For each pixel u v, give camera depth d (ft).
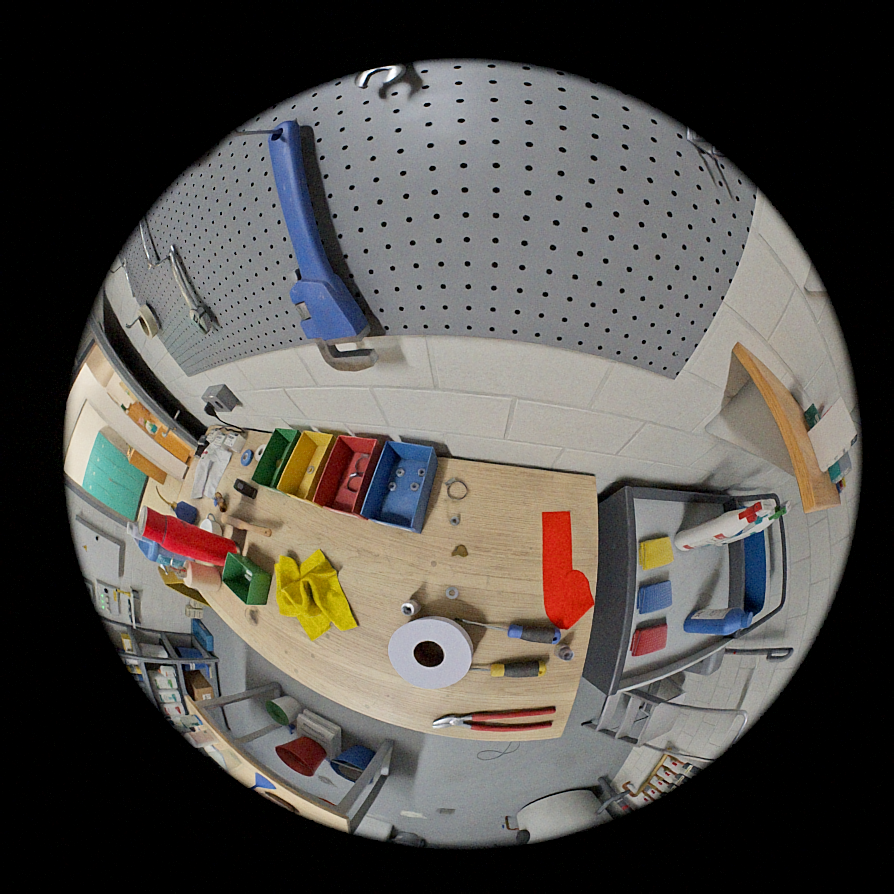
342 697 0.827
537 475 1.644
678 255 0.290
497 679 0.958
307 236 0.361
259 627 1.017
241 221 0.246
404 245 0.500
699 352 0.585
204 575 0.963
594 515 1.466
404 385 1.201
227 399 1.402
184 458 5.154
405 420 1.500
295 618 1.119
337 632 1.107
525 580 1.291
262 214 0.268
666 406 0.914
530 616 1.169
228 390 1.392
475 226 0.432
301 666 0.914
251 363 1.104
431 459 1.502
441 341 0.917
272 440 1.658
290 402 1.495
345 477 1.680
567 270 0.498
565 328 0.684
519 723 0.744
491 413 1.297
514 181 0.285
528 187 0.294
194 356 0.891
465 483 1.638
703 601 0.984
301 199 0.245
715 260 0.212
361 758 1.224
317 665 0.945
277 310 0.695
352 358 0.802
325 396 1.377
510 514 1.514
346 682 0.905
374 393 1.301
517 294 0.615
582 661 0.957
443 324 0.767
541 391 1.074
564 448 1.481
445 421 1.441
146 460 3.669
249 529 1.333
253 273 0.492
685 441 1.089
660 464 1.389
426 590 1.284
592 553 1.335
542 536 1.422
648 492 1.427
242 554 1.324
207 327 0.615
